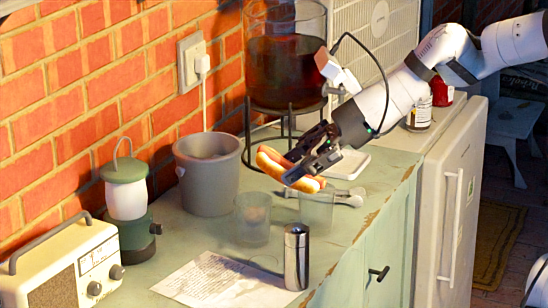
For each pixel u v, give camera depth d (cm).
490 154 429.4
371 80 249.4
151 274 177.4
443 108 256.7
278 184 211.2
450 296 264.6
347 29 231.6
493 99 424.4
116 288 173.1
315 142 152.9
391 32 252.7
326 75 144.2
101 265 165.3
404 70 147.8
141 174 174.3
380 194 206.3
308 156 149.6
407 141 236.9
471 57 146.4
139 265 180.4
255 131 238.6
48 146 168.6
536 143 425.6
